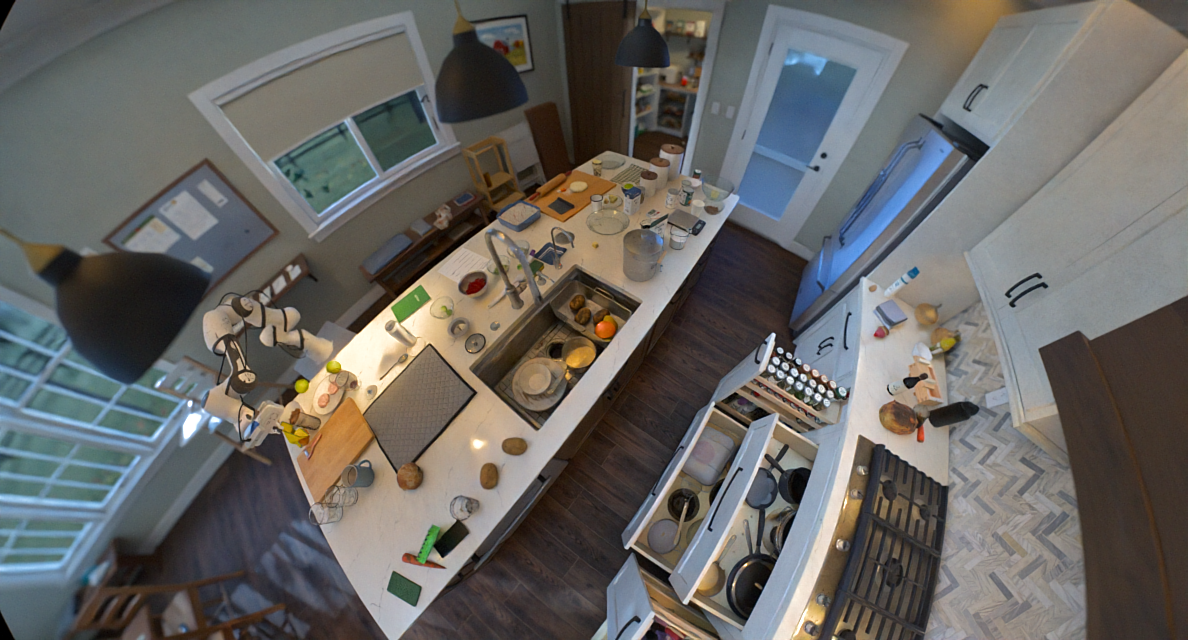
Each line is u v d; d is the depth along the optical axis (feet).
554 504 4.910
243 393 1.983
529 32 6.785
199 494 3.850
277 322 3.077
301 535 3.967
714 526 3.188
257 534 3.727
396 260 6.896
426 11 4.384
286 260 4.951
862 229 4.536
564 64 8.569
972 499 1.758
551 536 4.560
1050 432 1.050
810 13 3.779
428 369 3.381
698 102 7.168
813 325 5.975
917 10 2.478
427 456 2.772
